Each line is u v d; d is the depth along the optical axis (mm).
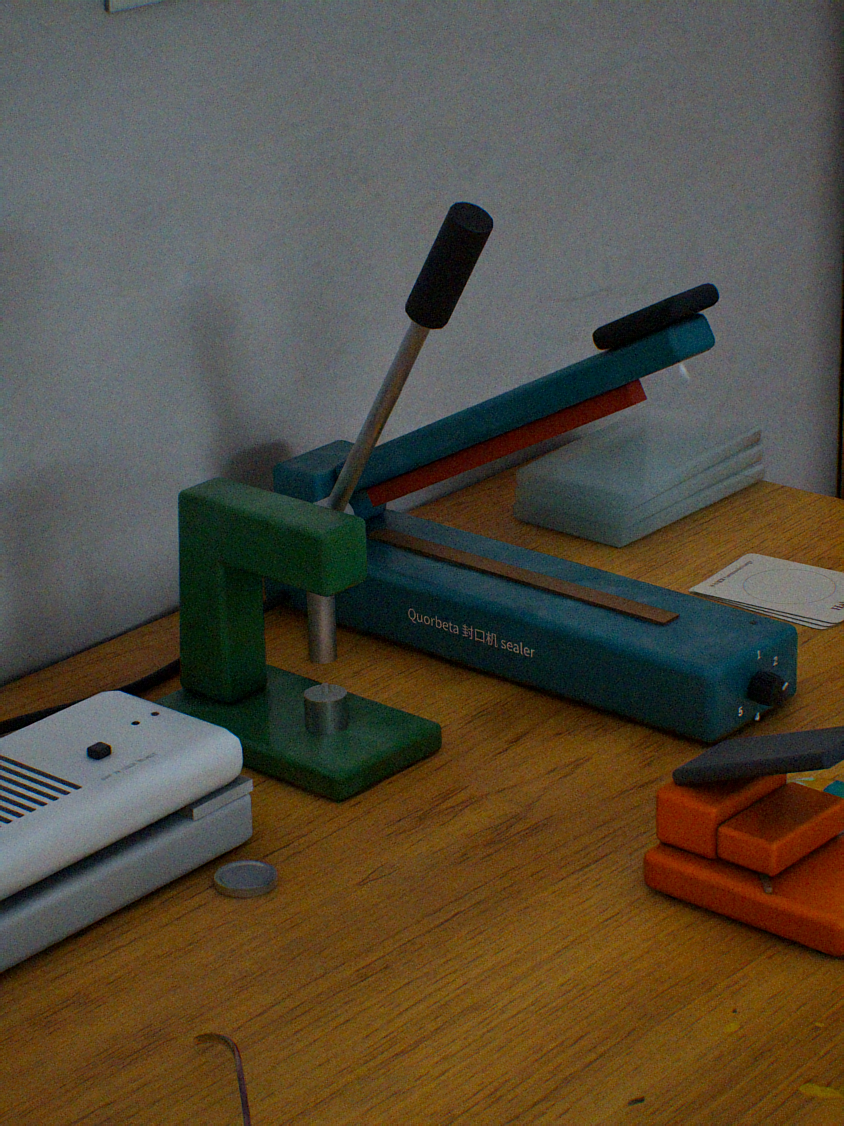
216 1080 1164
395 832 1366
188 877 1329
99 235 1527
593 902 1295
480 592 1527
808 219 2054
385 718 1449
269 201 1621
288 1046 1187
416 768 1430
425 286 1323
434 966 1245
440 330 1764
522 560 1568
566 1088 1151
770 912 1253
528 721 1479
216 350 1616
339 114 1649
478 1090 1151
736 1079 1154
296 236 1645
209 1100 1150
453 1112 1137
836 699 1493
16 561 1535
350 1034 1194
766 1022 1194
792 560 1677
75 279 1521
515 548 1585
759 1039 1182
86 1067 1176
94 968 1252
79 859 1270
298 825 1375
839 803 1291
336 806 1393
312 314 1671
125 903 1295
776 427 2085
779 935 1256
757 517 1745
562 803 1389
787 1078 1153
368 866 1334
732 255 1990
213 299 1605
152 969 1250
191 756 1314
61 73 1480
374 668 1548
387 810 1388
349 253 1684
